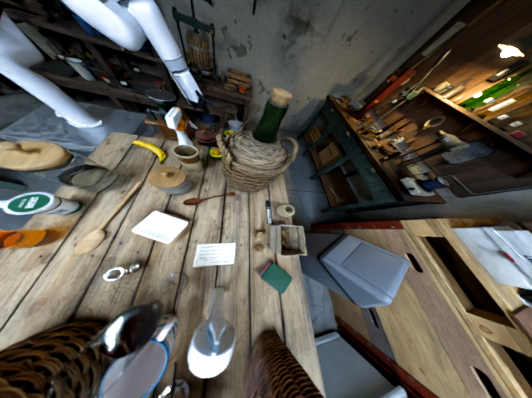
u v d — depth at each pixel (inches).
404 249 27.21
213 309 9.29
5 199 34.21
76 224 12.39
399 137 46.82
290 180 69.32
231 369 10.47
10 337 8.52
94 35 39.67
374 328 31.29
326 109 66.44
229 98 57.37
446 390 20.93
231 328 7.78
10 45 13.77
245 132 13.02
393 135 54.22
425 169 44.48
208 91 54.22
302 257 33.81
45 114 21.55
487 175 33.00
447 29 41.54
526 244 17.30
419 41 48.84
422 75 46.28
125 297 10.84
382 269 21.84
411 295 25.66
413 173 42.83
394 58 55.99
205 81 52.68
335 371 28.27
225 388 9.91
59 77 42.36
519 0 31.01
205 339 6.71
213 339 6.40
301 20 45.01
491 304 30.68
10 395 5.23
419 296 24.61
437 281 22.71
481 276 18.91
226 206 17.66
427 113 44.26
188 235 14.55
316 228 54.01
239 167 11.31
